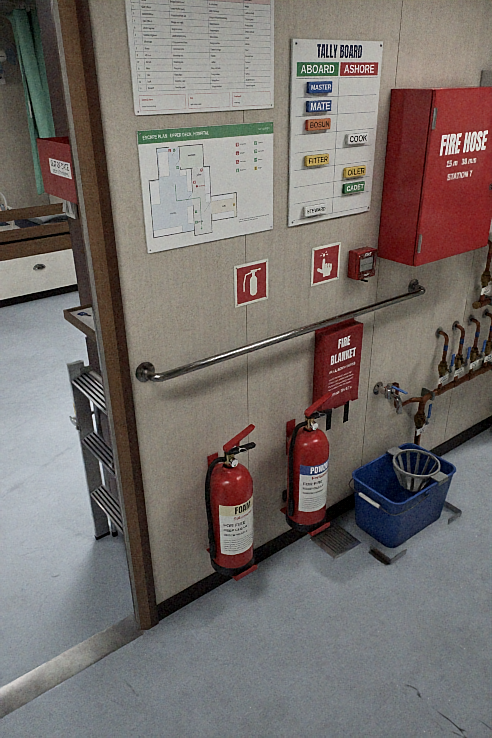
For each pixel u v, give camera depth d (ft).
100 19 4.123
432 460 8.176
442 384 8.780
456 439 9.631
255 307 5.955
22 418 10.729
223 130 5.009
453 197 6.410
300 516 6.935
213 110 4.886
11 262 15.508
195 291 5.432
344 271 6.584
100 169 4.446
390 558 7.388
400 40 5.899
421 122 5.870
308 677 6.049
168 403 5.697
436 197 6.228
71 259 16.482
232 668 6.151
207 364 5.515
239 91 4.973
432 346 8.245
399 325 7.587
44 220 16.352
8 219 15.092
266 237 5.725
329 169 5.881
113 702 5.833
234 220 5.405
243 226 5.491
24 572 7.382
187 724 5.625
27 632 6.582
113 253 4.749
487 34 6.669
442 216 6.408
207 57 4.692
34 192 18.183
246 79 4.974
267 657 6.262
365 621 6.659
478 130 6.269
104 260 4.721
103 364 5.107
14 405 11.160
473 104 6.067
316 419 7.208
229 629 6.585
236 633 6.537
